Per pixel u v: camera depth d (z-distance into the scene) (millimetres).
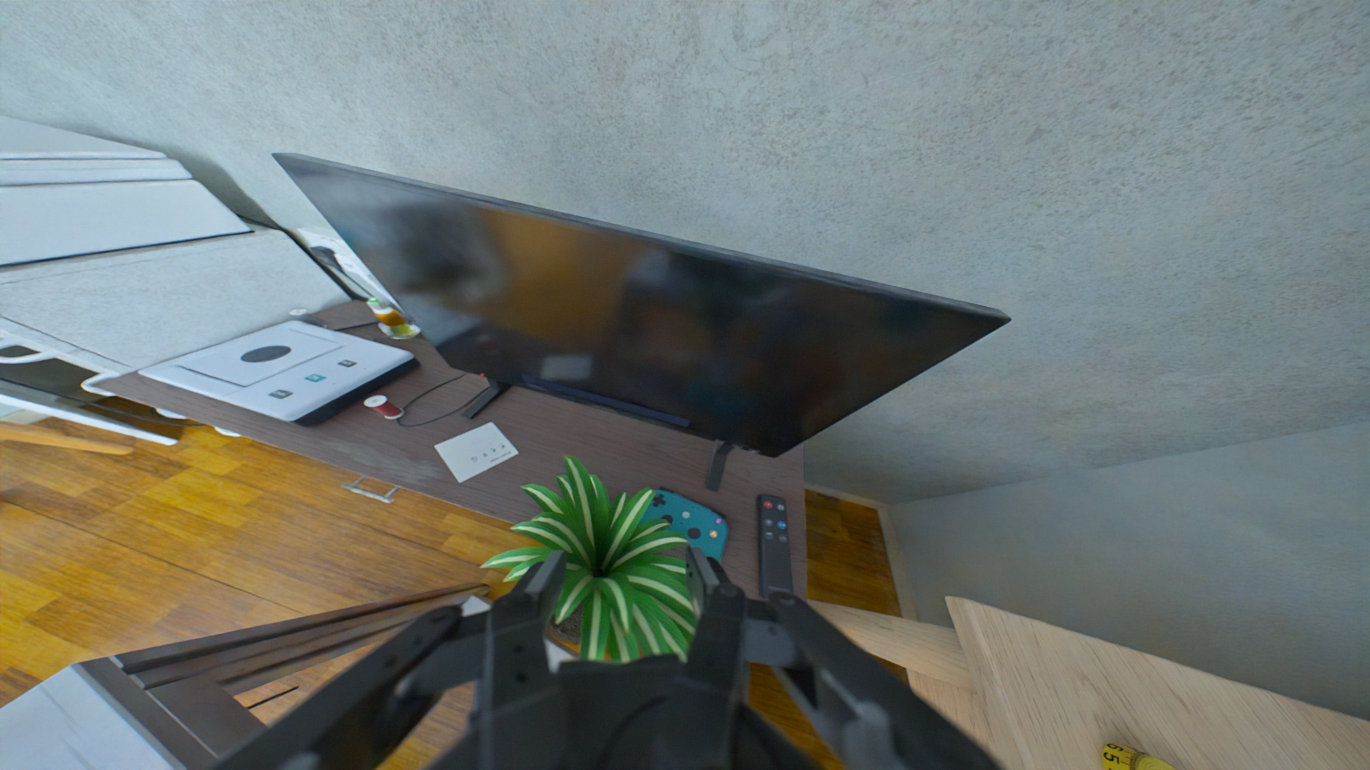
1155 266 290
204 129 460
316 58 337
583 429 527
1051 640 216
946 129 253
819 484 975
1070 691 194
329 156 439
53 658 517
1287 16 178
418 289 349
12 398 596
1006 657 204
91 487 716
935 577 735
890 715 57
